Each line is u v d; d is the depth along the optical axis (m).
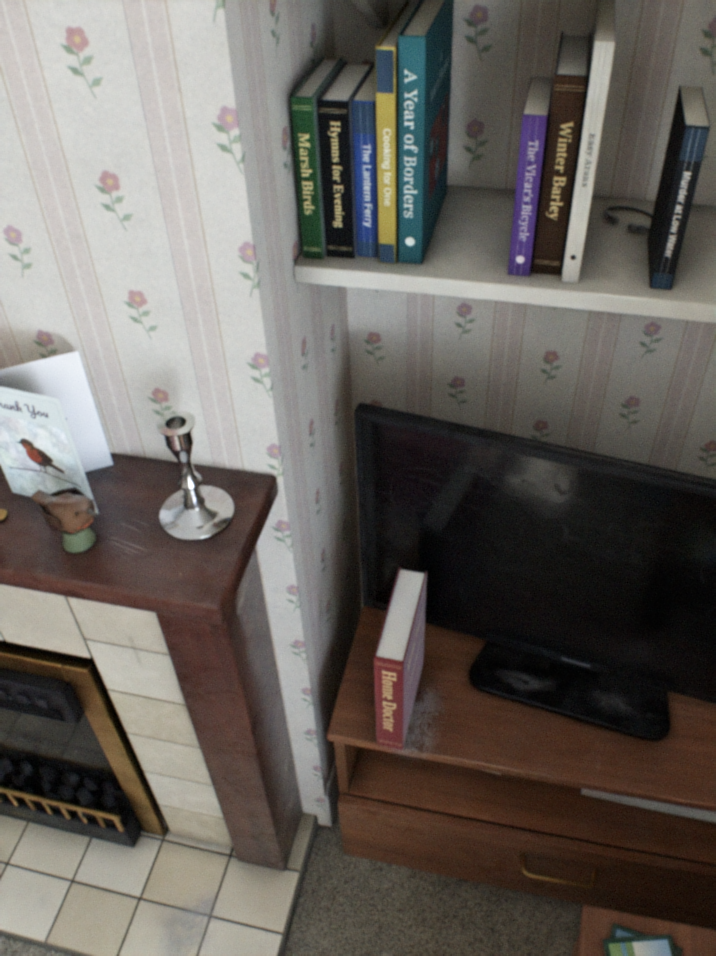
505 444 1.096
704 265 0.940
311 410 1.150
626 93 0.981
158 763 1.472
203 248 0.850
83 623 1.201
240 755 1.323
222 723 1.262
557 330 1.223
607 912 1.141
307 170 0.902
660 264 0.887
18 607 1.214
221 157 0.777
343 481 1.426
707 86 0.954
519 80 0.999
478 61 0.995
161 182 0.809
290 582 1.199
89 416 1.015
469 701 1.365
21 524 1.002
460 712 1.352
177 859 1.659
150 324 0.934
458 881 1.658
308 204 0.930
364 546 1.340
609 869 1.440
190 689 1.213
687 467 1.338
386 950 1.570
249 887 1.615
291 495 1.107
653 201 1.057
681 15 0.911
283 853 1.592
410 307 1.254
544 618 1.295
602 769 1.271
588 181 0.841
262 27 0.776
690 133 0.789
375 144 0.882
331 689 1.574
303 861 1.655
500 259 0.962
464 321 1.249
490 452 1.112
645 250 0.968
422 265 0.958
